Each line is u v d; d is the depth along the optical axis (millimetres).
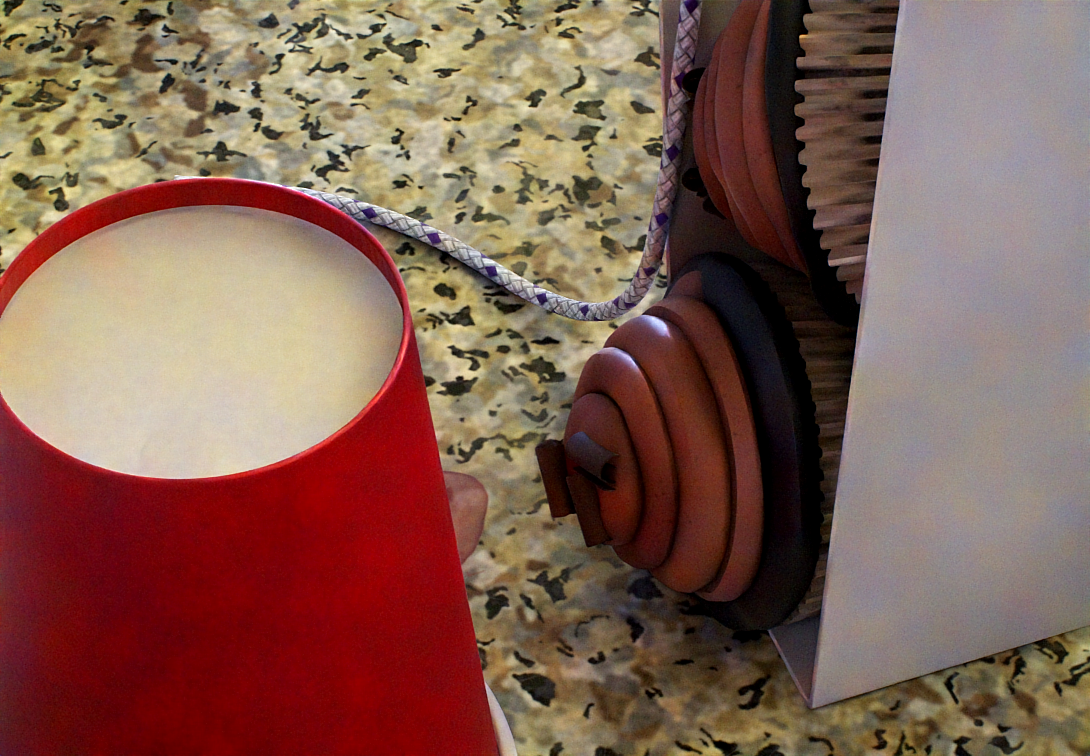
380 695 406
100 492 369
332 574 385
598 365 467
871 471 437
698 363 455
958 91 381
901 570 459
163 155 575
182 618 381
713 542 455
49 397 385
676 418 452
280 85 589
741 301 456
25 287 400
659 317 469
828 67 425
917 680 486
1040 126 392
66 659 395
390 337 393
